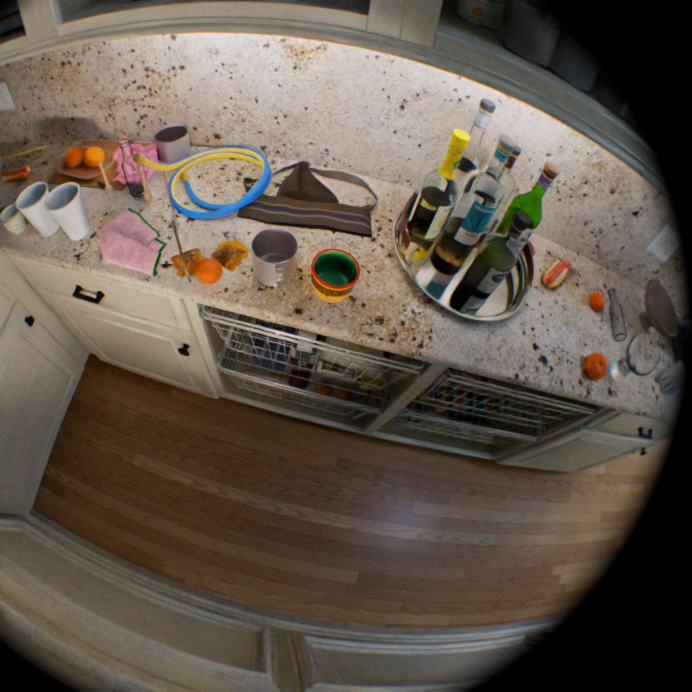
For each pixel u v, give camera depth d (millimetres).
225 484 1407
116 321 1033
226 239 808
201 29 405
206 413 1548
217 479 1416
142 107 885
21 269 982
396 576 1206
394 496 1378
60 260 786
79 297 881
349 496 1384
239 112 848
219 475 1424
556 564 1121
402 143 796
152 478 1405
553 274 743
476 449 1331
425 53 365
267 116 841
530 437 1065
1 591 460
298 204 847
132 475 1406
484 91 592
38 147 1037
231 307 735
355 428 1390
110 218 845
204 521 1329
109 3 448
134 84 817
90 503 1331
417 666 672
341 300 737
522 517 1278
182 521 1325
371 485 1404
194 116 887
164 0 401
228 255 779
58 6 384
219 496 1382
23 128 1010
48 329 1213
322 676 585
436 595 1144
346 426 1394
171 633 693
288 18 380
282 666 642
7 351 993
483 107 554
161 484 1395
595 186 633
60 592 650
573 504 1266
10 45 438
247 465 1447
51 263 798
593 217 709
